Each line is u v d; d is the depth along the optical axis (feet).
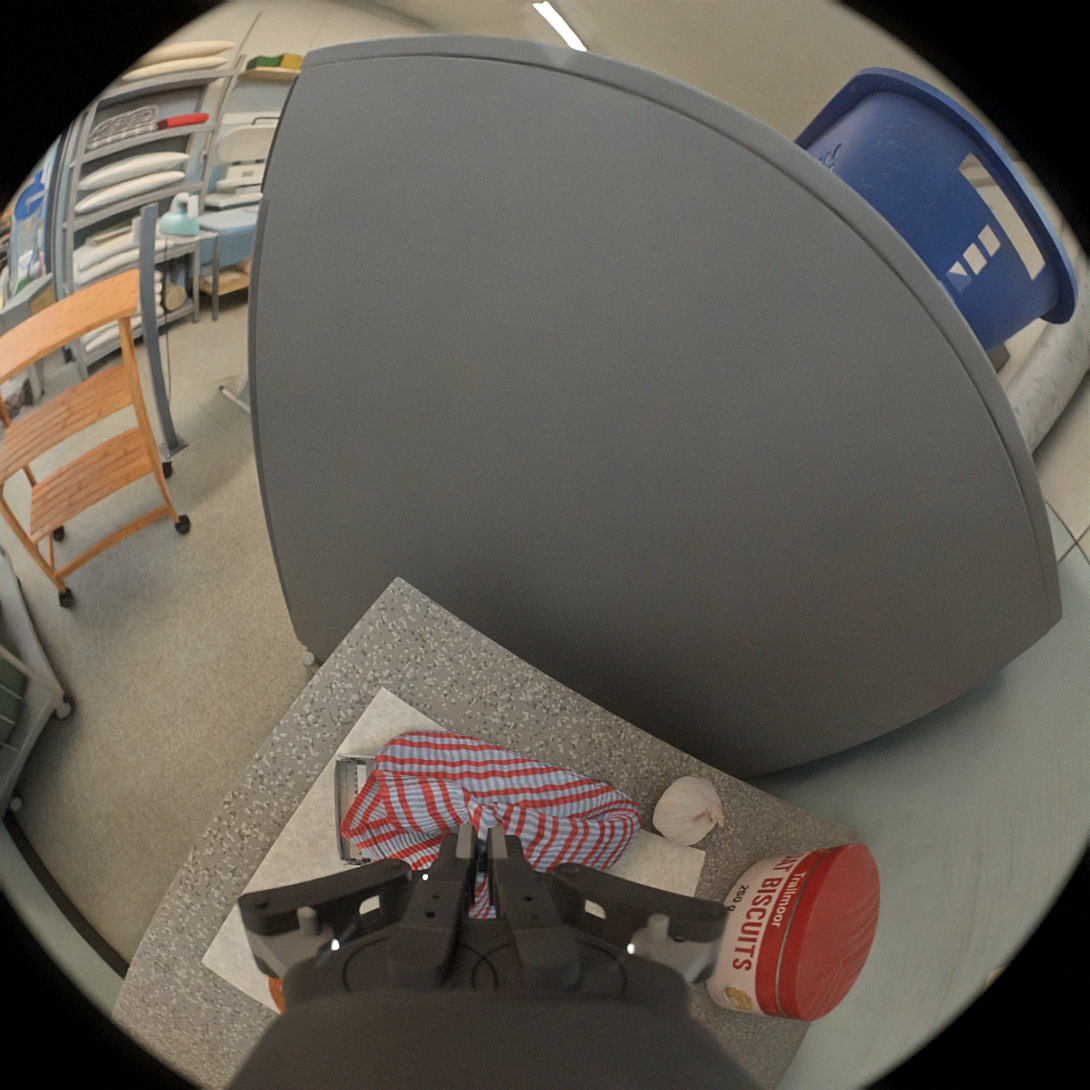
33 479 1.448
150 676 2.270
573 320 0.563
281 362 0.860
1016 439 0.265
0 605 0.994
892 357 0.361
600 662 1.133
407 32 2.622
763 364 0.482
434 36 0.207
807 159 0.235
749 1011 0.330
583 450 0.717
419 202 0.487
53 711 1.248
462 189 0.454
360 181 0.471
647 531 0.775
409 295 0.626
